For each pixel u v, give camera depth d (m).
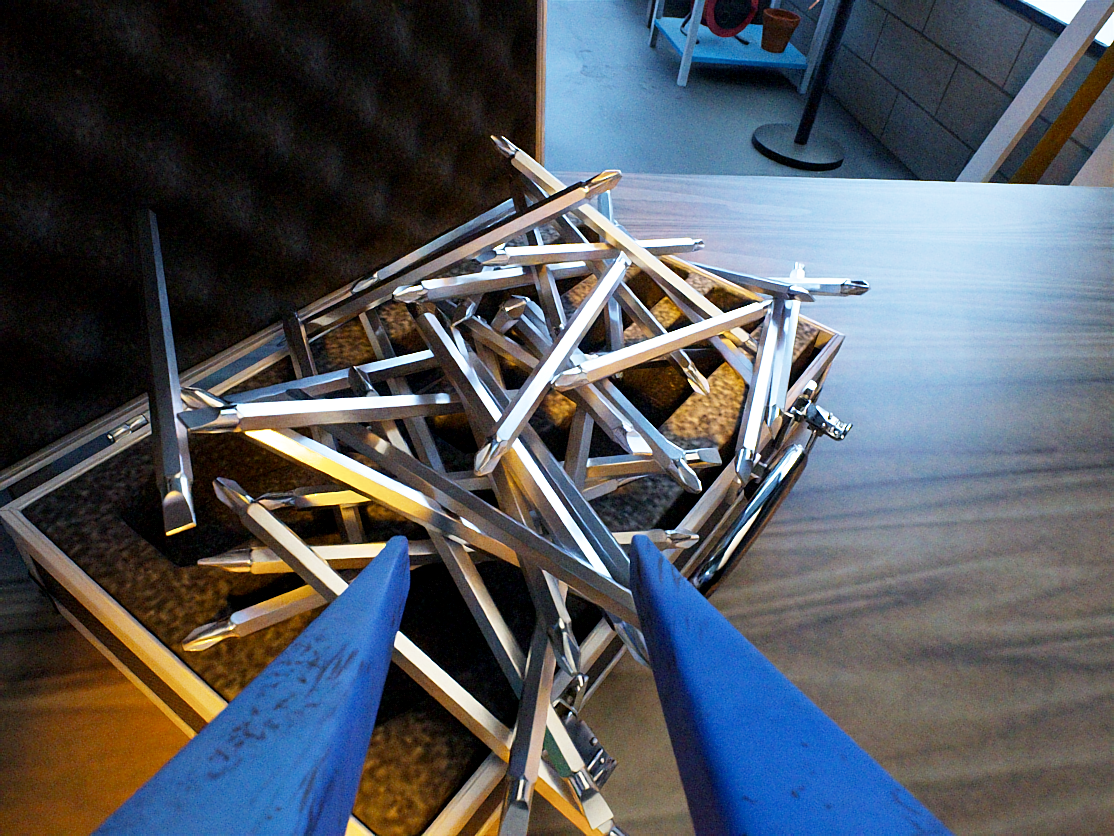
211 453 0.312
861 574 0.357
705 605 0.156
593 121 2.942
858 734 0.300
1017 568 0.370
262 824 0.099
